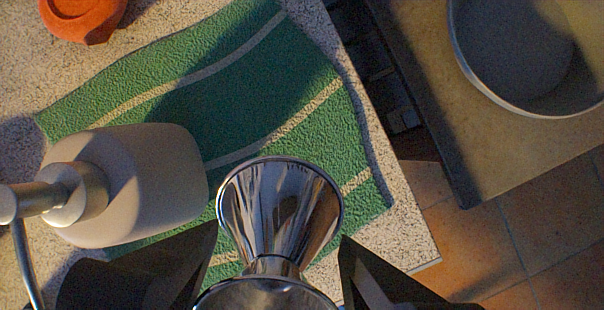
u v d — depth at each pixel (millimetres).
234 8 327
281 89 325
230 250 328
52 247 344
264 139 326
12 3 349
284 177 190
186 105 331
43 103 345
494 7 348
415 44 358
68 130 338
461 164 354
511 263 1177
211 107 329
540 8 344
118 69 335
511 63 347
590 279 1154
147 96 334
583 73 320
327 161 322
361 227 318
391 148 320
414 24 358
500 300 1178
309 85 323
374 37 910
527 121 349
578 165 1160
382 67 909
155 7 336
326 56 321
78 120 338
